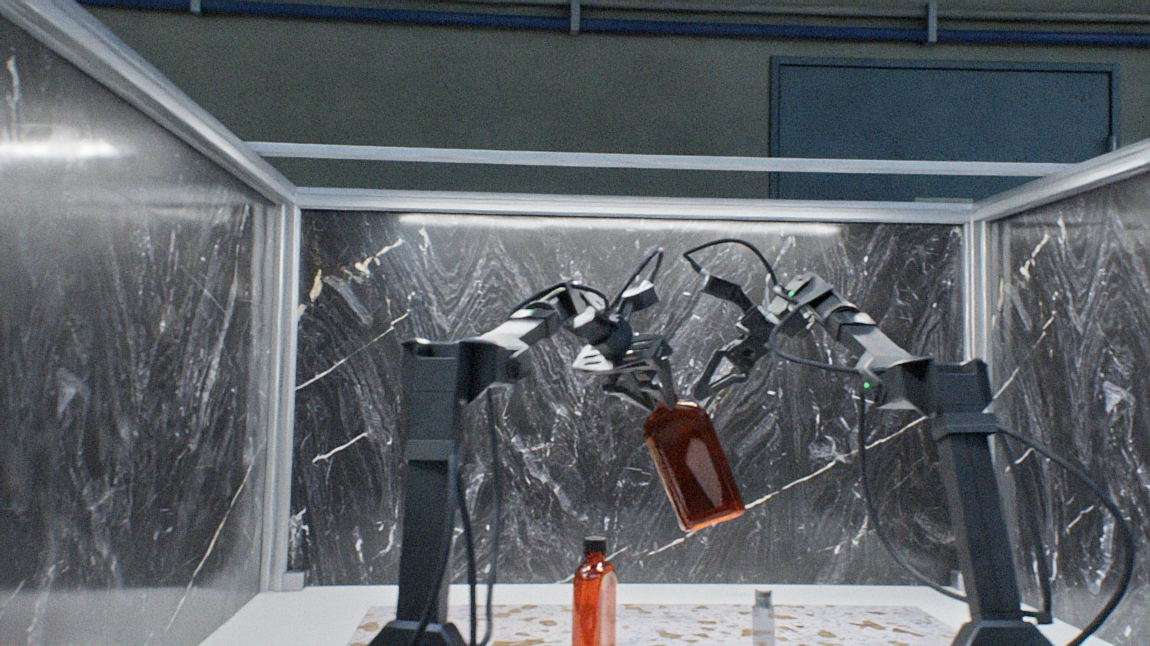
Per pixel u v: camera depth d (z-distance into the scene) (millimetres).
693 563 1948
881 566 1973
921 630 1633
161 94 1193
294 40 2333
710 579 1948
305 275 1931
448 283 1949
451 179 2340
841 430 1985
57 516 1035
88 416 1098
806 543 1965
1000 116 2454
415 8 2359
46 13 913
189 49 2313
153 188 1274
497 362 851
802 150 2412
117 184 1163
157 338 1296
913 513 1984
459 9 2367
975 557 868
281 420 1872
